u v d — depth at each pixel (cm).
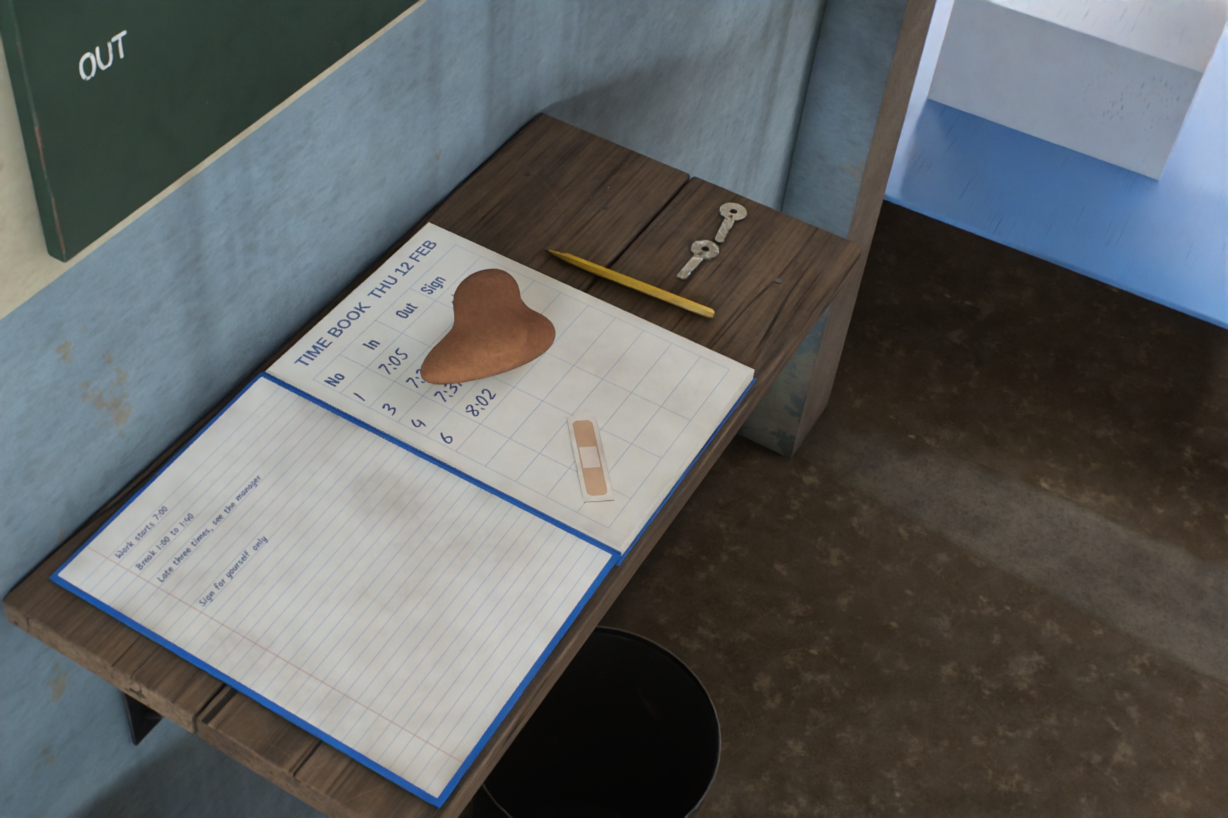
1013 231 252.9
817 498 239.2
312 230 104.7
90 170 79.4
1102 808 204.6
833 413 252.7
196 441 98.5
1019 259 285.5
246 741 84.7
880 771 205.7
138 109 80.8
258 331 103.9
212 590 90.9
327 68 95.2
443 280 111.0
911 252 284.2
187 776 122.3
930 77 283.5
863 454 246.6
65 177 77.9
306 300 107.9
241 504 95.3
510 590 92.2
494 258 113.2
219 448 98.2
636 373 105.9
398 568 92.8
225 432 99.1
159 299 92.2
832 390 256.5
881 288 276.2
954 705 214.2
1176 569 235.1
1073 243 252.0
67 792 106.5
